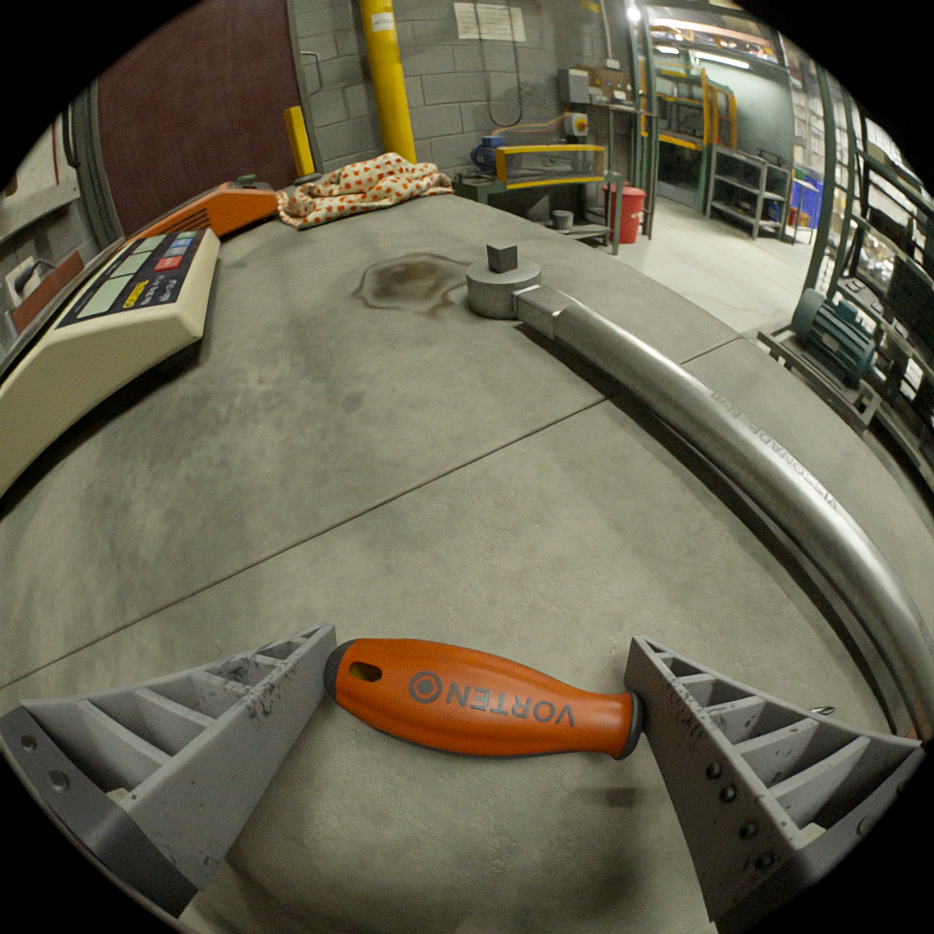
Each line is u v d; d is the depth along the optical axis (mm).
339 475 154
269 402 189
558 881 62
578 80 1435
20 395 138
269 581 127
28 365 133
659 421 156
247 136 622
